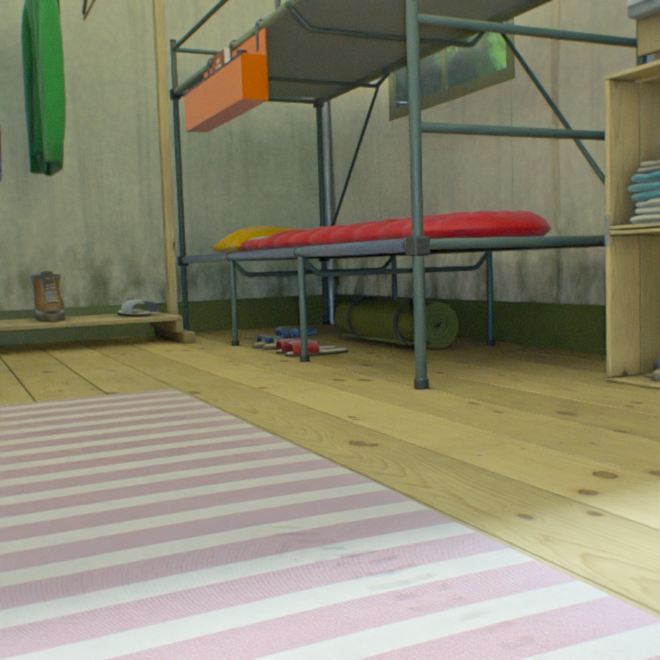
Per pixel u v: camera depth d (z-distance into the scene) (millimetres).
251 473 1067
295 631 604
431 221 1977
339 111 3631
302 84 3272
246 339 3093
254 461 1131
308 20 2424
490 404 1546
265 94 2397
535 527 835
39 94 2851
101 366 2372
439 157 2956
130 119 3379
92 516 904
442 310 2536
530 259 2540
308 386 1849
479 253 2772
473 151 2768
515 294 2615
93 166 3327
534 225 1962
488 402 1571
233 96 2438
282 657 565
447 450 1184
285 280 3704
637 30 1927
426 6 2311
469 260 2826
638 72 1667
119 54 3335
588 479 1006
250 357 2479
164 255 3468
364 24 2466
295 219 3714
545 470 1055
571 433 1271
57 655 578
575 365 2054
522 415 1429
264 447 1216
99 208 3344
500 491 968
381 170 3340
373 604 647
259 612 639
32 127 3082
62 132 2786
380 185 3354
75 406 1646
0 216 3182
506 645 571
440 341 2537
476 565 721
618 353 1775
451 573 705
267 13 3598
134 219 3411
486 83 2674
